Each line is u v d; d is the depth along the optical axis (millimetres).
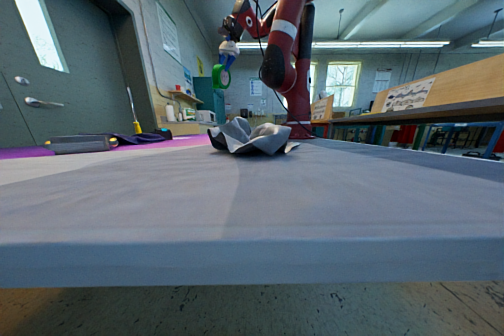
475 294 604
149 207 89
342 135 5238
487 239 63
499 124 1866
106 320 537
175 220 76
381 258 66
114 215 81
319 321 526
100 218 79
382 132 2566
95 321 534
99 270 81
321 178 138
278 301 589
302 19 597
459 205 87
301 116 679
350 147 359
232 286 648
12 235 67
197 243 63
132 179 142
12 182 138
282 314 547
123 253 64
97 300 601
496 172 148
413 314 542
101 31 1417
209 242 63
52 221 77
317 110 2236
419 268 82
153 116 1792
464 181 125
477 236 64
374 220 74
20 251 64
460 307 561
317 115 2221
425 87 1241
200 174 155
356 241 63
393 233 65
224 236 64
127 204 94
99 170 177
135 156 272
